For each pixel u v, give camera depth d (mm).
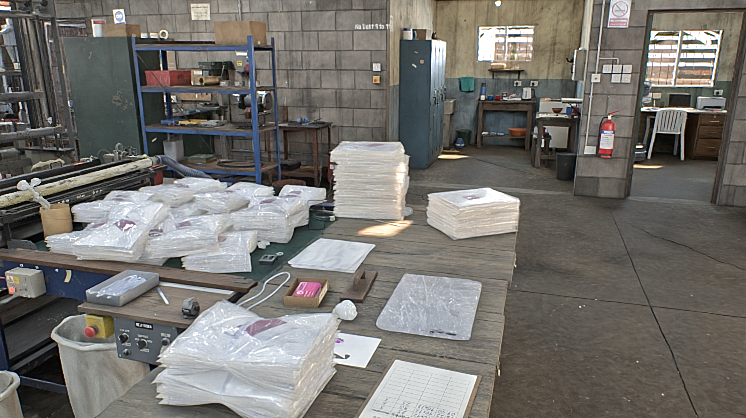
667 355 2965
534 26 9393
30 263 2160
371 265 2029
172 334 1722
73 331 2086
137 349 1783
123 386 1956
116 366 1927
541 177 7342
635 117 6040
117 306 1794
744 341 3112
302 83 6986
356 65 6721
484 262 2061
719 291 3776
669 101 8843
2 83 12130
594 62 5949
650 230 5102
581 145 6211
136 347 1782
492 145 9985
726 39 8615
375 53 6615
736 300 3636
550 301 3617
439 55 7984
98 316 1800
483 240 2307
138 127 5304
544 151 8267
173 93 7572
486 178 7274
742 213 5662
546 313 3448
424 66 7489
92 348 1883
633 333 3200
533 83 9557
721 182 5901
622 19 5761
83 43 5217
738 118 5695
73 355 1934
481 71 9812
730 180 5868
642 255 4459
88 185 2909
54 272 2158
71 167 3166
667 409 2510
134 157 3285
